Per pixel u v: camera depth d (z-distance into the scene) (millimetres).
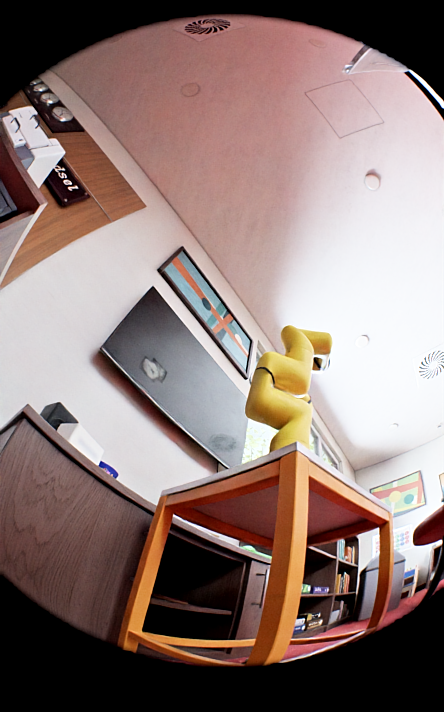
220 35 1122
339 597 1518
